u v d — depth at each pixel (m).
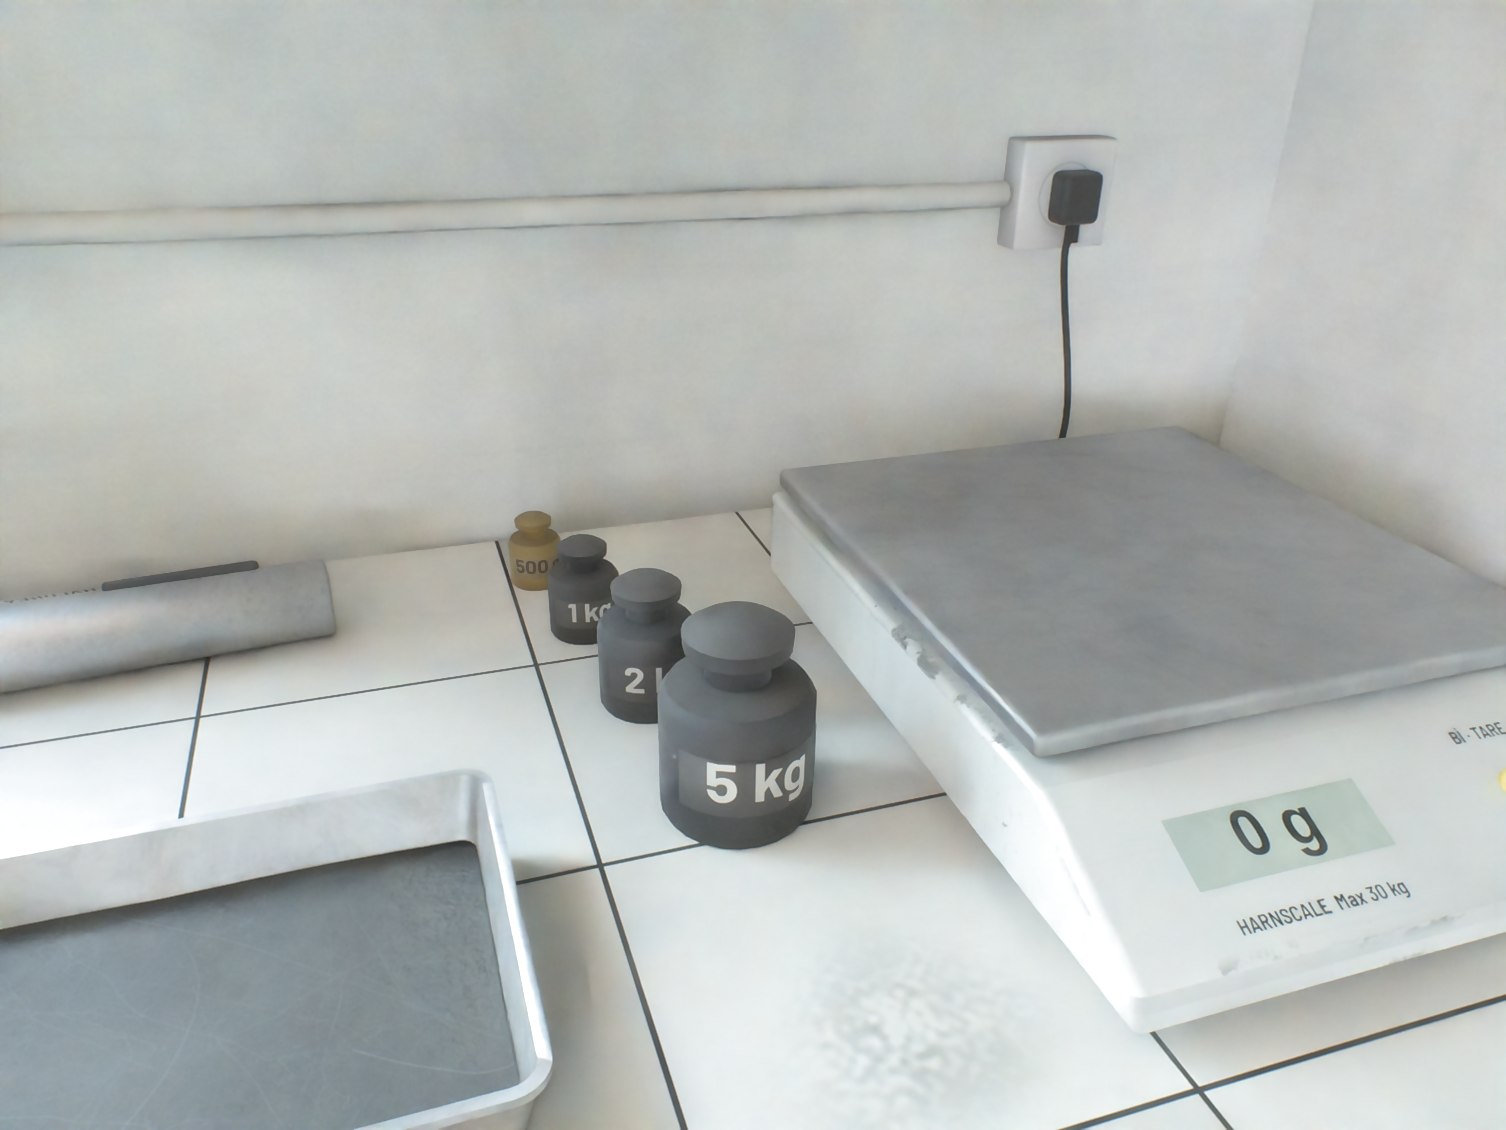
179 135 0.734
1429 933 0.502
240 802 0.611
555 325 0.862
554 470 0.911
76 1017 0.466
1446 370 0.876
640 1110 0.446
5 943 0.504
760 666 0.549
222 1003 0.472
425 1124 0.389
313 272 0.793
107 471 0.806
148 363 0.785
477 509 0.905
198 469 0.825
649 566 0.871
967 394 1.004
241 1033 0.458
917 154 0.896
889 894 0.555
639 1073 0.461
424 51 0.758
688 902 0.548
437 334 0.837
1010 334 0.992
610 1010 0.490
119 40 0.704
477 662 0.742
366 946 0.503
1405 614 0.619
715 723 0.552
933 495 0.759
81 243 0.732
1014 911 0.546
